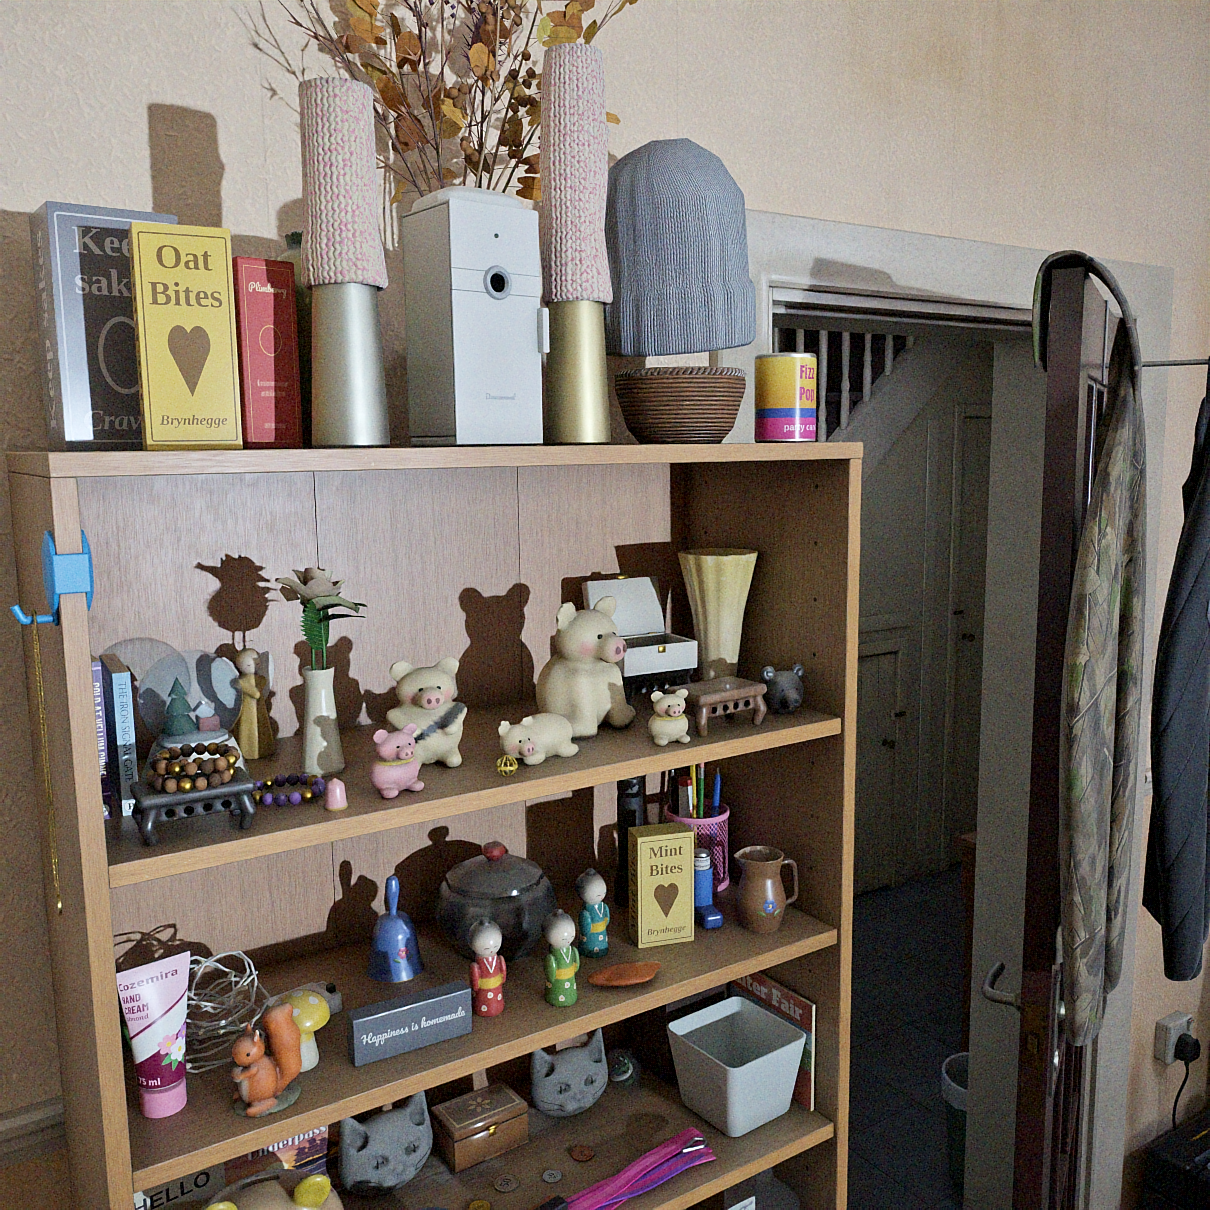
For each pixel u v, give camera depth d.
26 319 1.026
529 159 1.140
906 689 4.398
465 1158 1.216
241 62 1.105
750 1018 1.377
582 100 1.009
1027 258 1.771
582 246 1.024
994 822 2.310
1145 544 1.227
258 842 0.876
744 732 1.171
